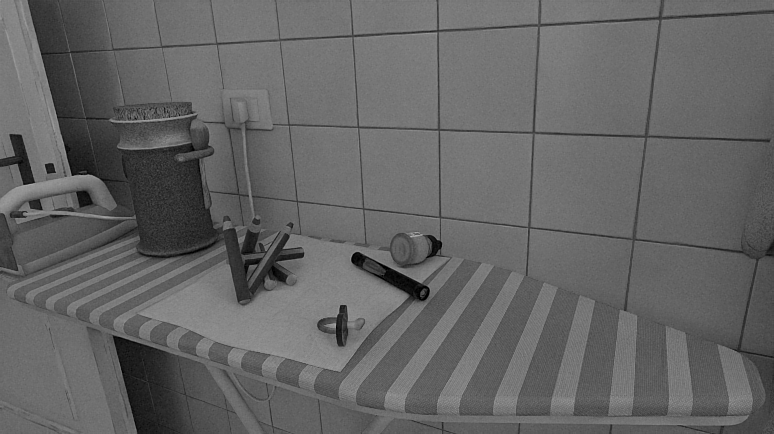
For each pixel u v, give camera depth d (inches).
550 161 29.84
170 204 32.77
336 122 35.60
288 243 35.03
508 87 29.59
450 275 29.15
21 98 38.02
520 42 28.53
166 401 57.00
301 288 28.33
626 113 27.26
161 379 56.05
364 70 33.38
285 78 36.36
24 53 37.61
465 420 19.56
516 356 21.38
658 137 27.00
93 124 47.61
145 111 30.76
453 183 33.04
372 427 31.10
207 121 41.05
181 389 54.89
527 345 22.12
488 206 32.45
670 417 18.88
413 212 35.06
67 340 46.26
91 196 37.96
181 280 30.08
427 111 32.30
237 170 41.22
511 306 25.43
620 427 33.12
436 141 32.66
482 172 31.93
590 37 26.90
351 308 25.90
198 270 31.37
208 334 24.06
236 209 42.66
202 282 29.60
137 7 40.60
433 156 33.08
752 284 27.16
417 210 34.87
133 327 25.36
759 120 24.74
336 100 35.05
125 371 58.96
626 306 30.56
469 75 30.39
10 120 39.44
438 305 25.85
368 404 19.69
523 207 31.44
